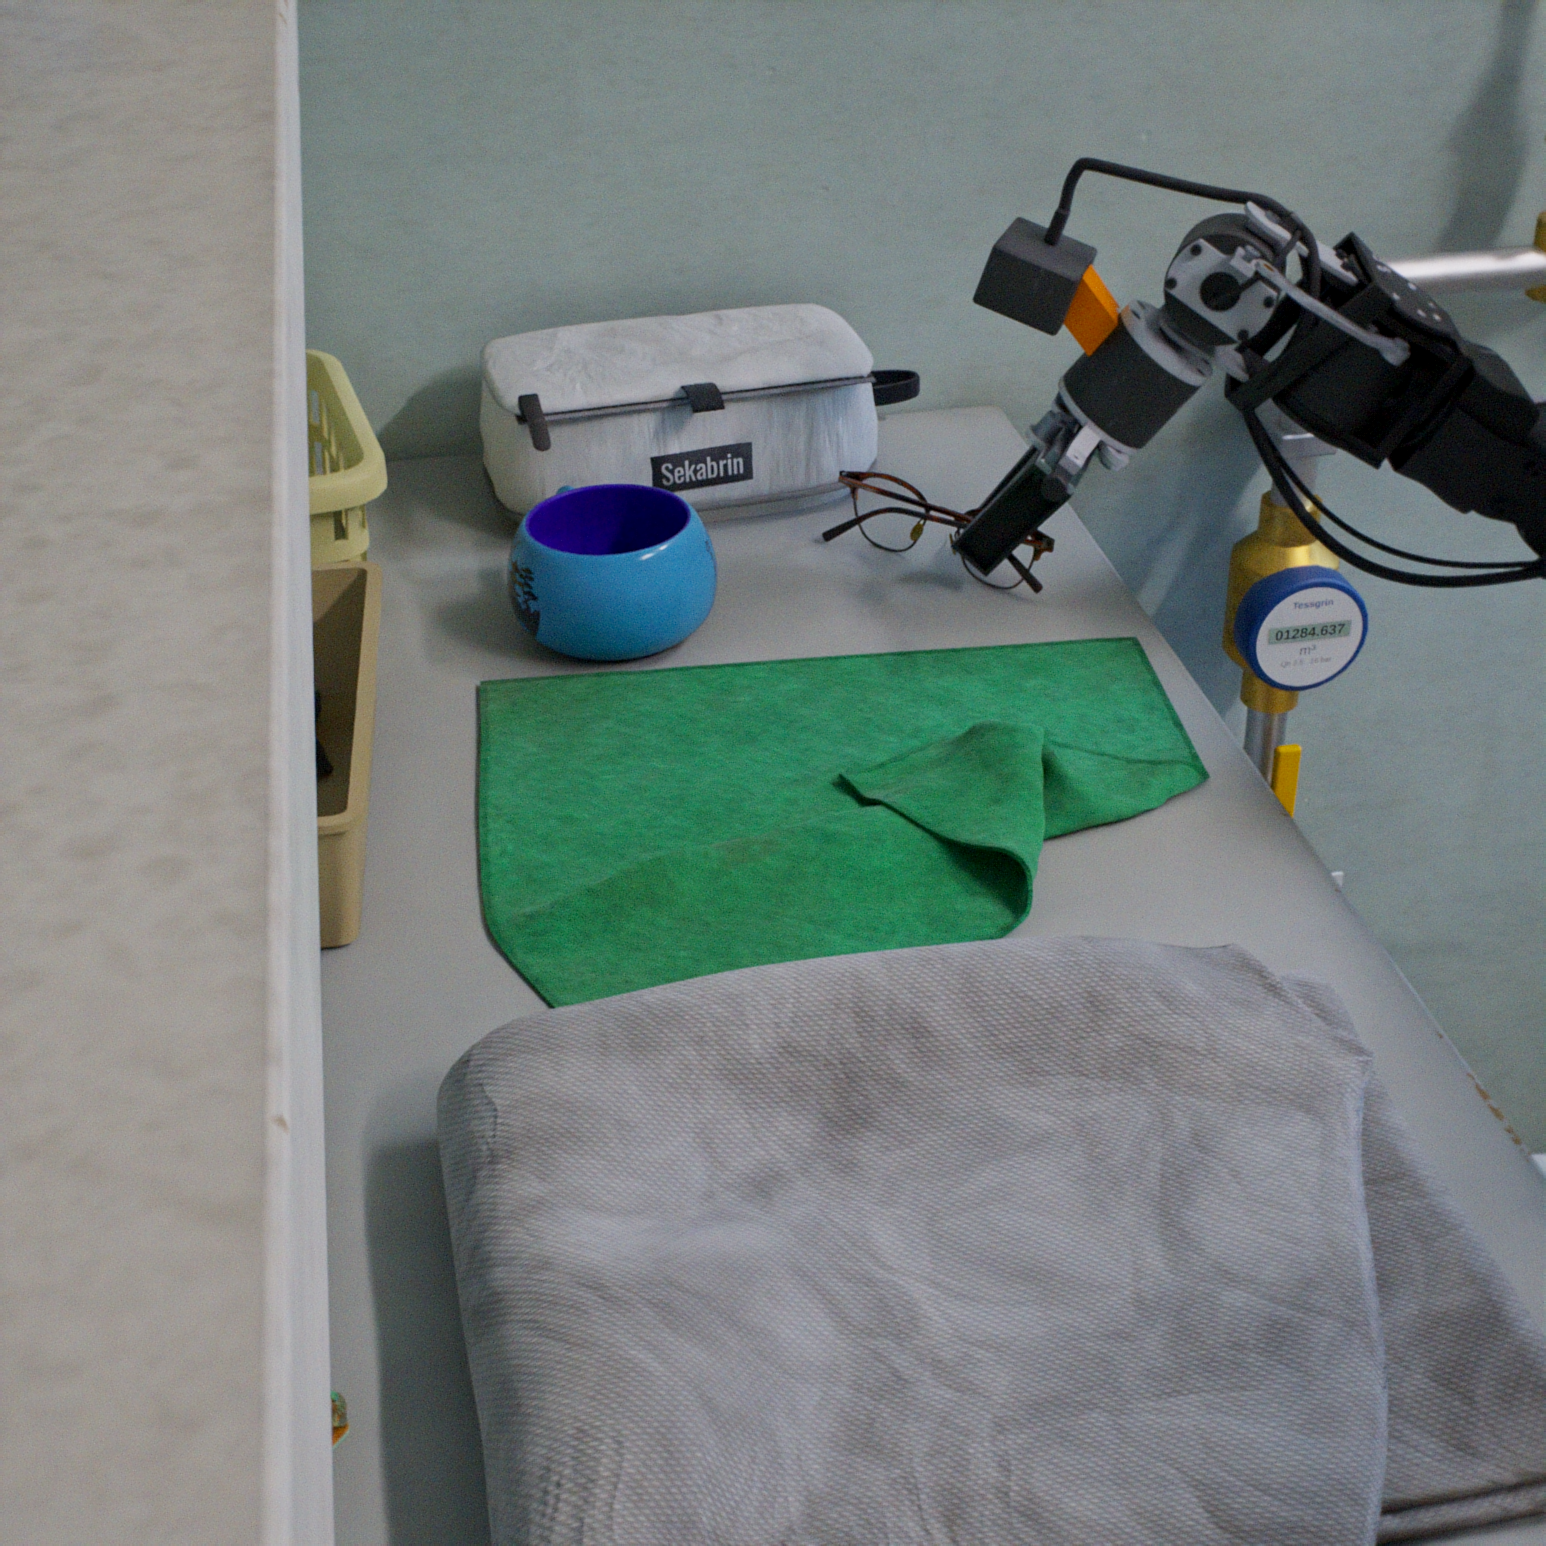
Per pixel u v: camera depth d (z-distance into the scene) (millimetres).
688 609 1131
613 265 1336
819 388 1245
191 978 128
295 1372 105
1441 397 1107
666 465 1244
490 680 1127
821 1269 739
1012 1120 806
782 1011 812
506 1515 643
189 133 277
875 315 1384
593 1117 766
